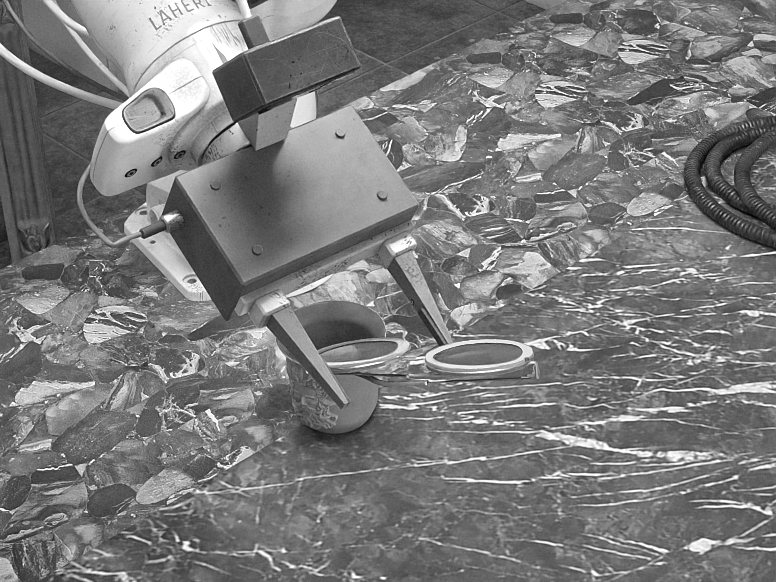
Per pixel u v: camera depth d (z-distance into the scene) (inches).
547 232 69.91
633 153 74.45
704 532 55.88
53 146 139.98
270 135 42.71
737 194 70.34
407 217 43.72
